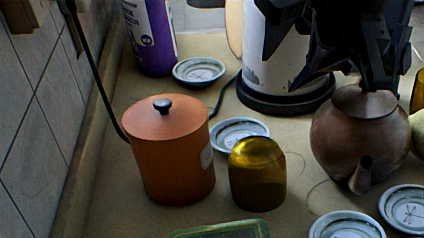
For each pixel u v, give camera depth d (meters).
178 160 0.602
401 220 0.634
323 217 0.615
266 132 0.745
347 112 0.613
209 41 1.009
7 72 0.491
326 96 0.826
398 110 0.639
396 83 0.812
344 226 0.623
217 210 0.656
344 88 0.649
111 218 0.643
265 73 0.780
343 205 0.665
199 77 0.888
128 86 0.880
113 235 0.622
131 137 0.584
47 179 0.562
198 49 0.983
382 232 0.598
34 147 0.536
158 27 0.837
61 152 0.615
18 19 0.499
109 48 0.875
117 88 0.874
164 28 0.845
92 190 0.682
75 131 0.676
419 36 3.075
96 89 0.776
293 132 0.784
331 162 0.641
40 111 0.563
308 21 0.573
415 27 3.168
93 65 0.633
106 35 0.929
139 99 0.849
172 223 0.638
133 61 0.945
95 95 0.763
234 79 0.886
